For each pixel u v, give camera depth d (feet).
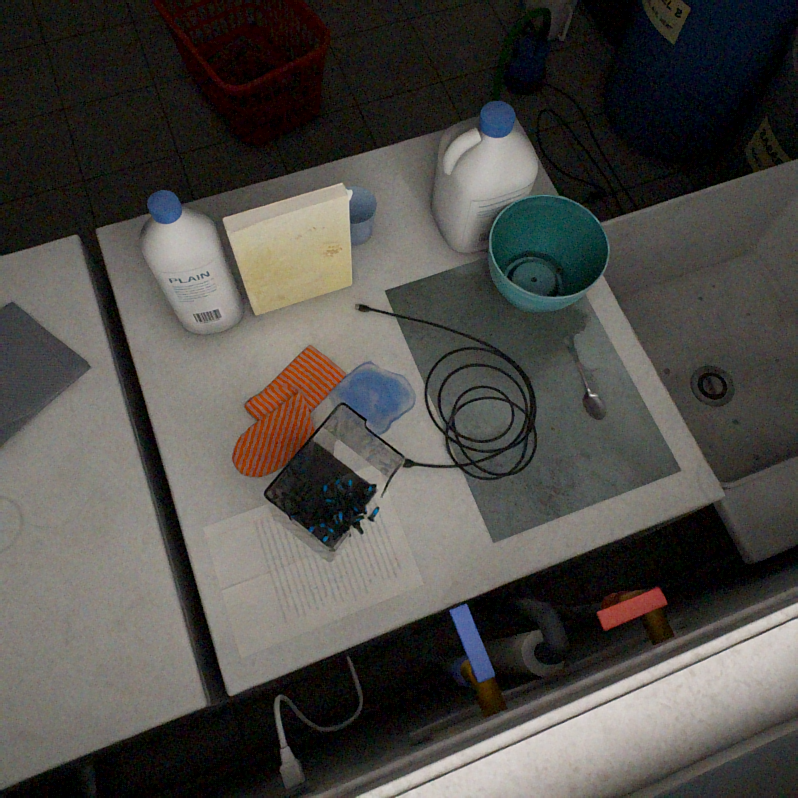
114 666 2.771
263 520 2.991
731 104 6.847
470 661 2.137
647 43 6.741
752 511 3.456
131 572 2.899
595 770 1.726
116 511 2.985
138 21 8.147
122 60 7.934
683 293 5.050
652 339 4.911
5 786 2.619
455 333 3.335
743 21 5.957
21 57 7.897
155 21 8.156
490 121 2.901
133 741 3.621
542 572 3.620
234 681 2.768
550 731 1.754
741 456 4.631
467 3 8.430
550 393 3.243
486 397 3.209
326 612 2.869
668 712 1.779
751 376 4.838
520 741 1.749
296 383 3.208
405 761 1.843
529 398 3.230
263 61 7.681
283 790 2.765
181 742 5.534
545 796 1.703
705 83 6.626
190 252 2.698
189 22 7.557
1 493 2.994
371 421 3.167
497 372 3.271
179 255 2.692
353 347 3.294
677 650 1.933
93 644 2.796
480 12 8.386
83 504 2.990
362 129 7.714
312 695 5.688
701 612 2.995
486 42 8.221
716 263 5.120
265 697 5.671
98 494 3.007
